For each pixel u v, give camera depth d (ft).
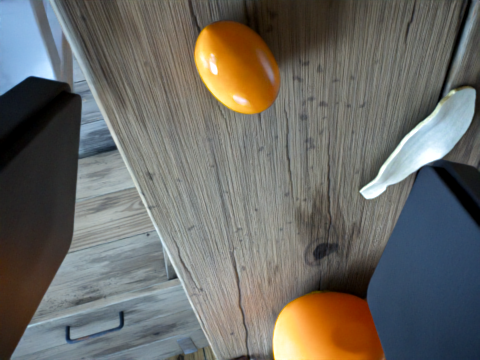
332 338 0.909
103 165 4.254
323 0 0.502
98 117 4.198
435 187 0.233
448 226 0.215
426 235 0.233
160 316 3.660
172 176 0.657
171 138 0.601
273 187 0.735
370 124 0.676
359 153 0.722
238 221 0.783
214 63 0.447
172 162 0.635
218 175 0.680
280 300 1.068
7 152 0.165
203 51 0.447
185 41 0.499
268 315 1.117
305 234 0.870
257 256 0.888
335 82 0.597
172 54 0.507
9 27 1.065
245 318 1.097
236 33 0.444
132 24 0.469
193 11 0.475
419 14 0.548
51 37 1.259
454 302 0.199
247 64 0.451
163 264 3.552
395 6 0.531
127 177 4.134
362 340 0.918
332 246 0.931
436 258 0.220
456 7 0.553
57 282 3.547
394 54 0.585
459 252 0.202
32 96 0.201
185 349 4.285
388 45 0.572
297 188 0.752
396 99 0.649
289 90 0.588
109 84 0.516
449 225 0.214
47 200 0.211
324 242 0.911
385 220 0.904
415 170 0.764
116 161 4.268
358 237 0.929
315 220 0.841
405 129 0.705
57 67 1.277
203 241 0.803
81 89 3.932
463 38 0.596
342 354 0.905
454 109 0.676
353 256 0.988
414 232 0.245
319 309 0.949
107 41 0.476
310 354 0.910
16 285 0.192
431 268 0.222
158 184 0.662
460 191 0.221
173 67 0.520
